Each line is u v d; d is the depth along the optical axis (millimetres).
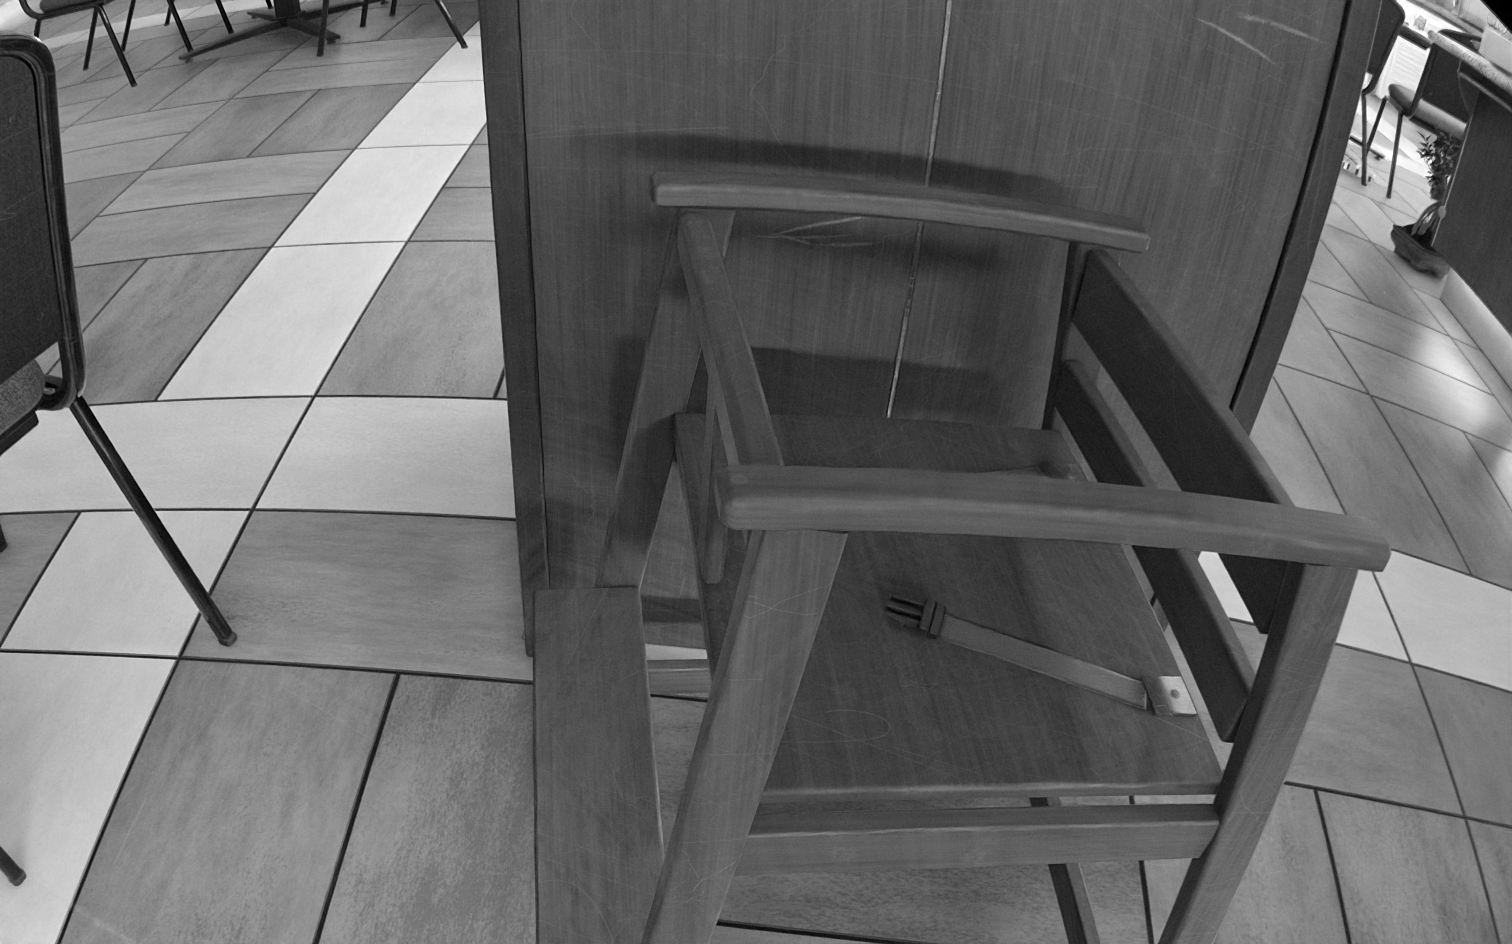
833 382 1017
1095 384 811
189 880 1256
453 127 2500
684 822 646
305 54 3087
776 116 786
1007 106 726
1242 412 911
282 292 1994
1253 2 556
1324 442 1738
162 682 1423
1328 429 1766
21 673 1449
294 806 1307
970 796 664
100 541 1592
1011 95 715
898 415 1034
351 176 2331
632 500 958
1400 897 1189
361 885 1246
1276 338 828
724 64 750
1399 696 1377
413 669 1415
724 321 598
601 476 1168
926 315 929
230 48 3266
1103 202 778
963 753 670
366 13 3217
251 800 1314
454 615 1465
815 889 1227
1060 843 673
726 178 672
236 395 1788
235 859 1270
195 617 1486
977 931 1192
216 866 1265
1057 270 852
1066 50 662
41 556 1585
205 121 2718
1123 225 665
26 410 1109
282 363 1837
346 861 1264
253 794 1318
